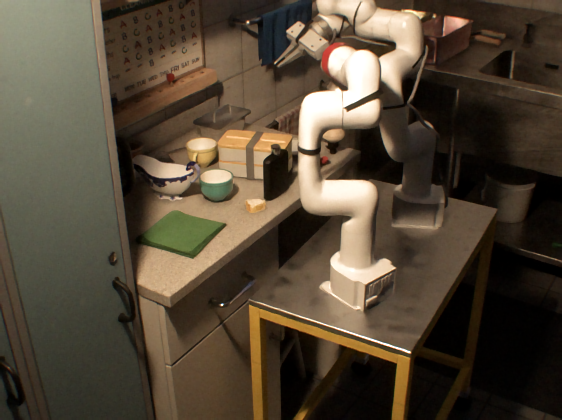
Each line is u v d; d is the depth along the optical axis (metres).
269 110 2.667
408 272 1.800
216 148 2.030
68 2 1.173
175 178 1.817
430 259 1.850
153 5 1.985
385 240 1.934
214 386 1.808
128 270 1.492
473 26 3.351
